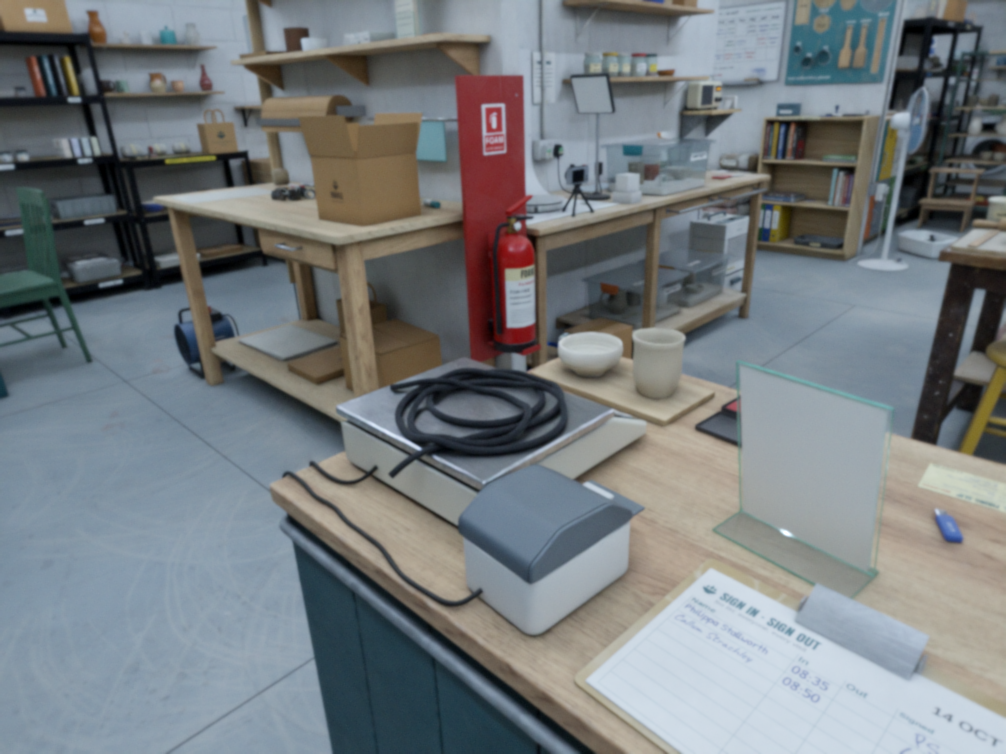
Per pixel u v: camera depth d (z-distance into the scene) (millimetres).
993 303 2516
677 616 653
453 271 2609
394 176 2090
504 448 781
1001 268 1864
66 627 1725
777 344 3447
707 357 3311
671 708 556
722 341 3512
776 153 5138
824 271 4755
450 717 757
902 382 2965
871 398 2825
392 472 777
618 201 2821
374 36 2323
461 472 753
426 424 861
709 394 1107
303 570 950
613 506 659
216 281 5031
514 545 621
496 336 2284
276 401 2984
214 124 4919
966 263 1919
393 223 2084
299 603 1781
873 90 4750
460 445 782
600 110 2786
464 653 689
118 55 4705
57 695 1526
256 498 2259
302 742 1395
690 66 3820
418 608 706
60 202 4387
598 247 3620
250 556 1971
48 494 2323
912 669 579
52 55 4178
